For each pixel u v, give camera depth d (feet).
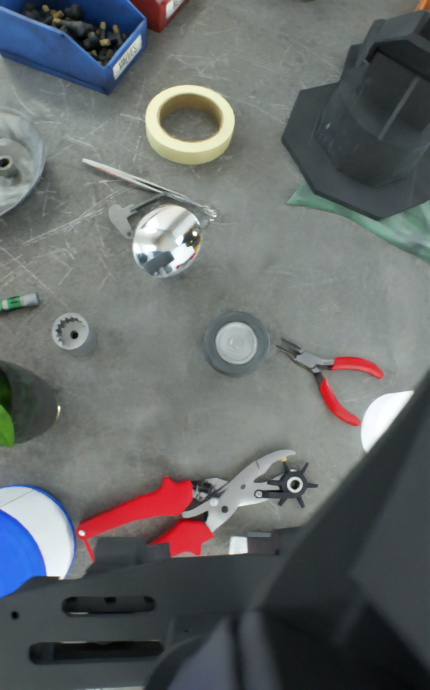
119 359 1.285
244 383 1.320
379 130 1.291
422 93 1.183
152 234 1.227
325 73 1.673
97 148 1.441
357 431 1.332
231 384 1.314
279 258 1.432
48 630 0.382
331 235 1.481
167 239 1.263
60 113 1.458
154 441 1.244
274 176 1.507
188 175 1.461
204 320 1.348
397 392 1.381
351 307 1.427
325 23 1.757
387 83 1.218
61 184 1.391
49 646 0.409
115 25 1.480
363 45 1.610
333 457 1.303
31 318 1.276
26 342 1.257
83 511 1.169
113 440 1.228
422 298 1.476
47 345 1.264
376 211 1.492
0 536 0.829
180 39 1.616
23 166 1.348
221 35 1.650
